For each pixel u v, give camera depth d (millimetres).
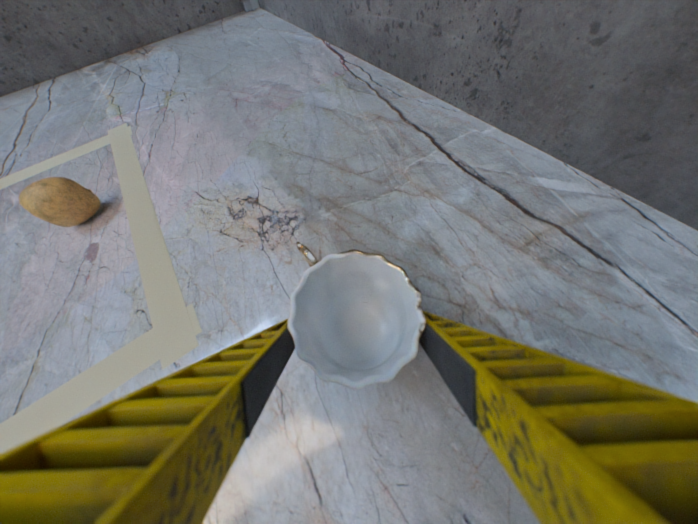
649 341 141
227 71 392
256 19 509
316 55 387
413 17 258
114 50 479
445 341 73
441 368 75
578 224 184
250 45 438
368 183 230
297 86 341
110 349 173
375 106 295
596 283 160
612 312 150
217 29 503
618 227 179
